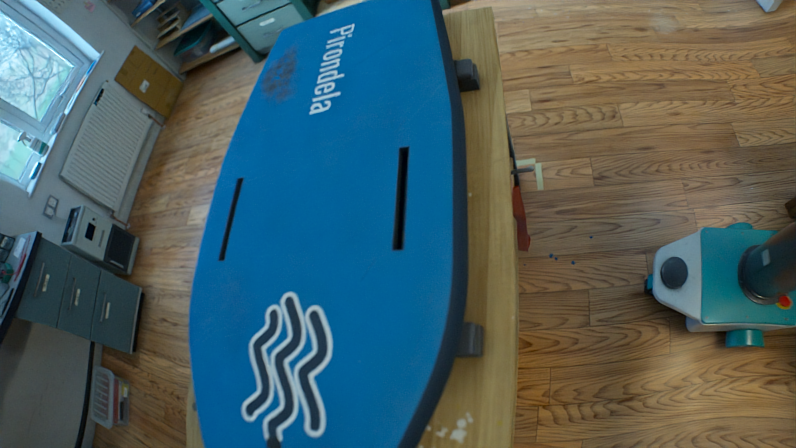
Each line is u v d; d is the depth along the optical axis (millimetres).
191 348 613
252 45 2472
